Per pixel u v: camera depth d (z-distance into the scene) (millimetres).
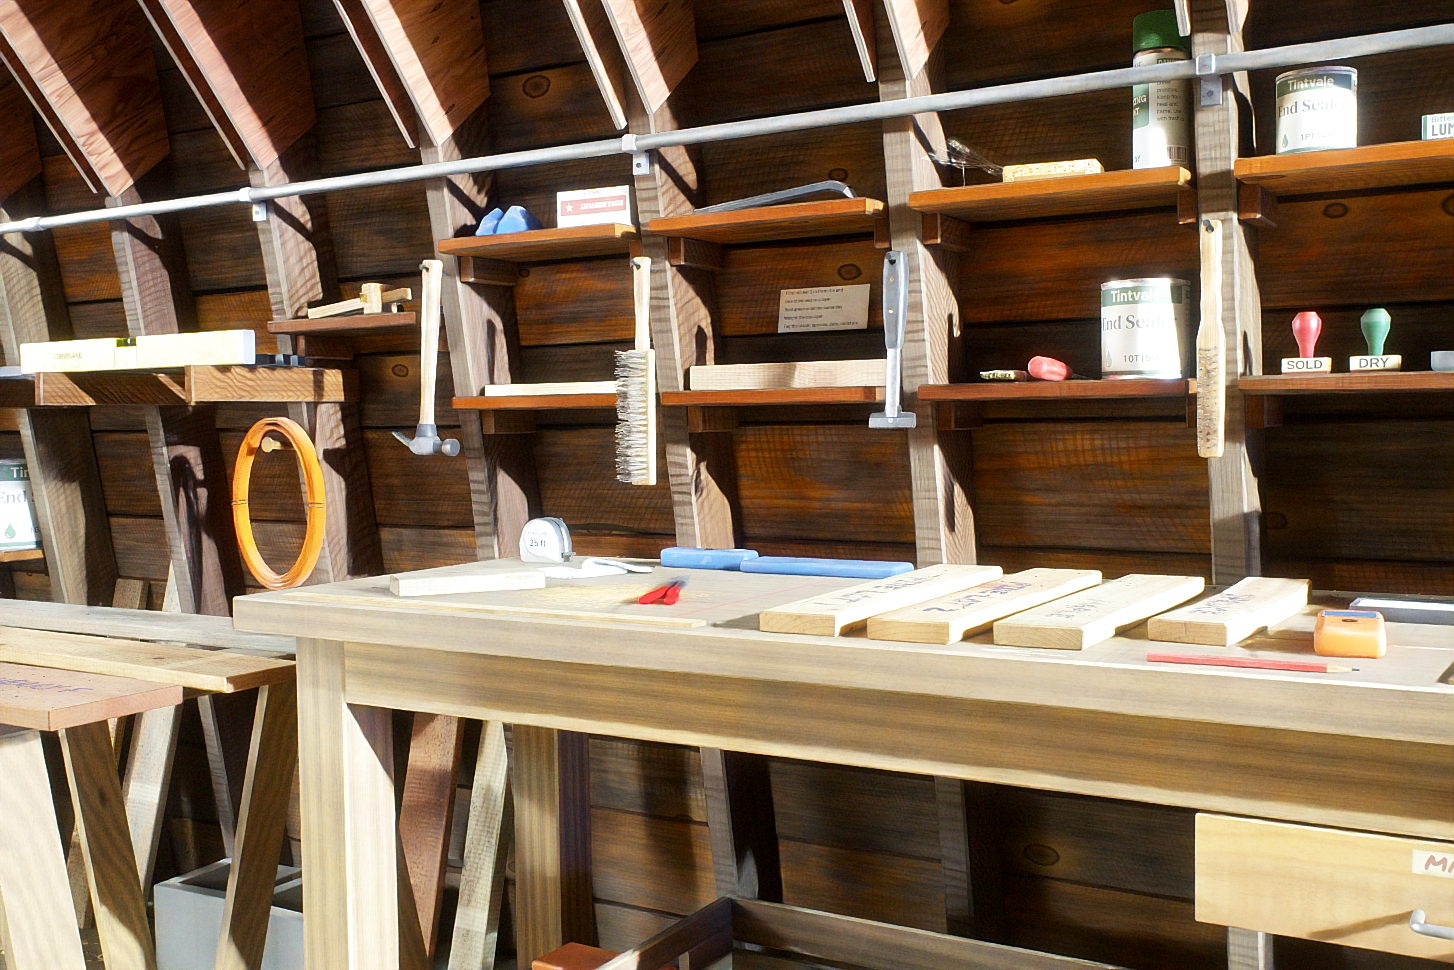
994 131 1964
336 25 2517
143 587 3115
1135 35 1757
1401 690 1127
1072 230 1942
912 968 1862
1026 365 2016
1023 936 2223
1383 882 1186
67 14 2597
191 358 2398
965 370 2053
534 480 2502
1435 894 1166
